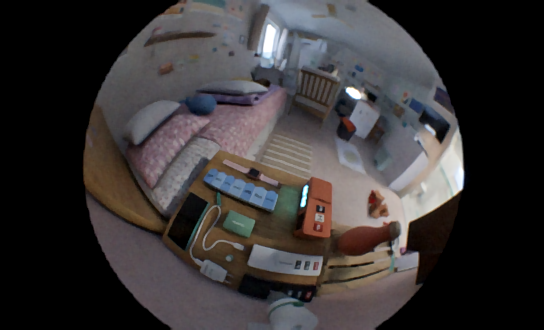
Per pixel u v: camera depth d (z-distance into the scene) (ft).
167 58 0.989
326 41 5.768
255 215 0.842
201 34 1.120
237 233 0.665
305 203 0.794
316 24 3.310
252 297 0.400
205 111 1.895
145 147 0.825
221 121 1.874
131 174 0.828
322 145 4.577
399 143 3.177
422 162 1.746
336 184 3.334
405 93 3.517
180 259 0.455
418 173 2.162
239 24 2.000
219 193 0.875
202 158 1.317
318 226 0.647
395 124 6.072
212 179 0.894
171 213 0.836
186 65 1.825
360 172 3.922
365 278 0.505
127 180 0.501
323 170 3.635
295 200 0.978
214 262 0.538
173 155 1.098
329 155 4.221
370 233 0.523
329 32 3.989
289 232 0.790
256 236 0.737
